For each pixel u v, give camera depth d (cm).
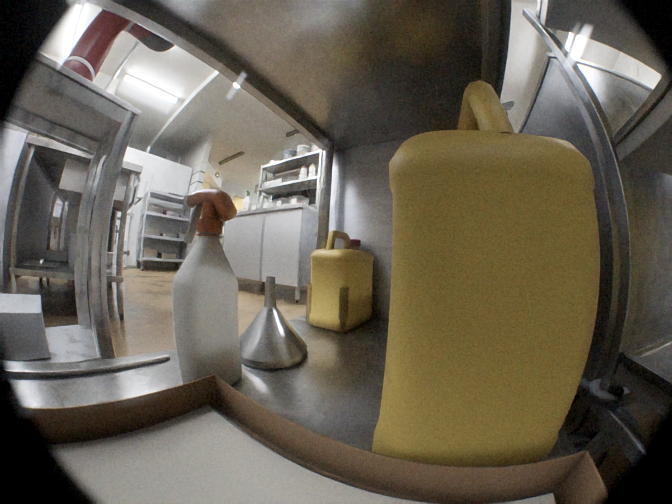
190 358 17.9
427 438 9.2
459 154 10.4
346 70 39.1
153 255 274.9
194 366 17.9
